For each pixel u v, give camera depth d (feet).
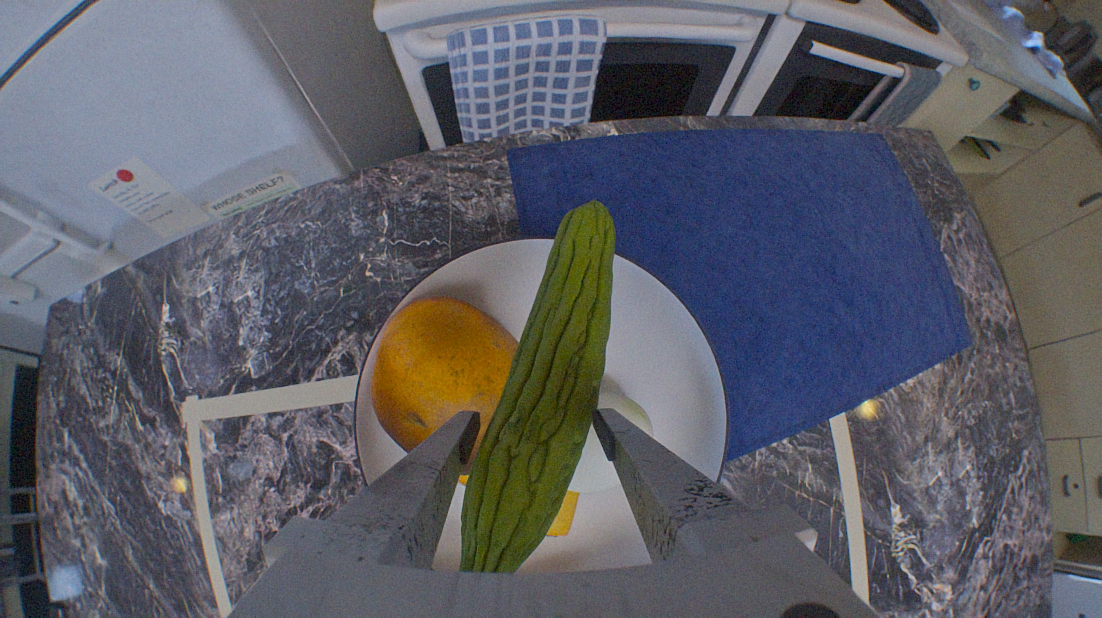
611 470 0.823
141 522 0.930
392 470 0.262
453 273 1.067
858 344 1.227
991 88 1.646
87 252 1.282
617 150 1.418
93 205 1.161
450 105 1.894
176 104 0.992
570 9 1.424
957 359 1.229
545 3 1.373
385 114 2.864
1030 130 2.607
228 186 1.585
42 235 1.027
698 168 1.409
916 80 1.582
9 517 0.971
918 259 1.350
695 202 1.363
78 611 0.703
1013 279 3.533
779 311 1.254
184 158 1.267
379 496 0.217
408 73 1.588
